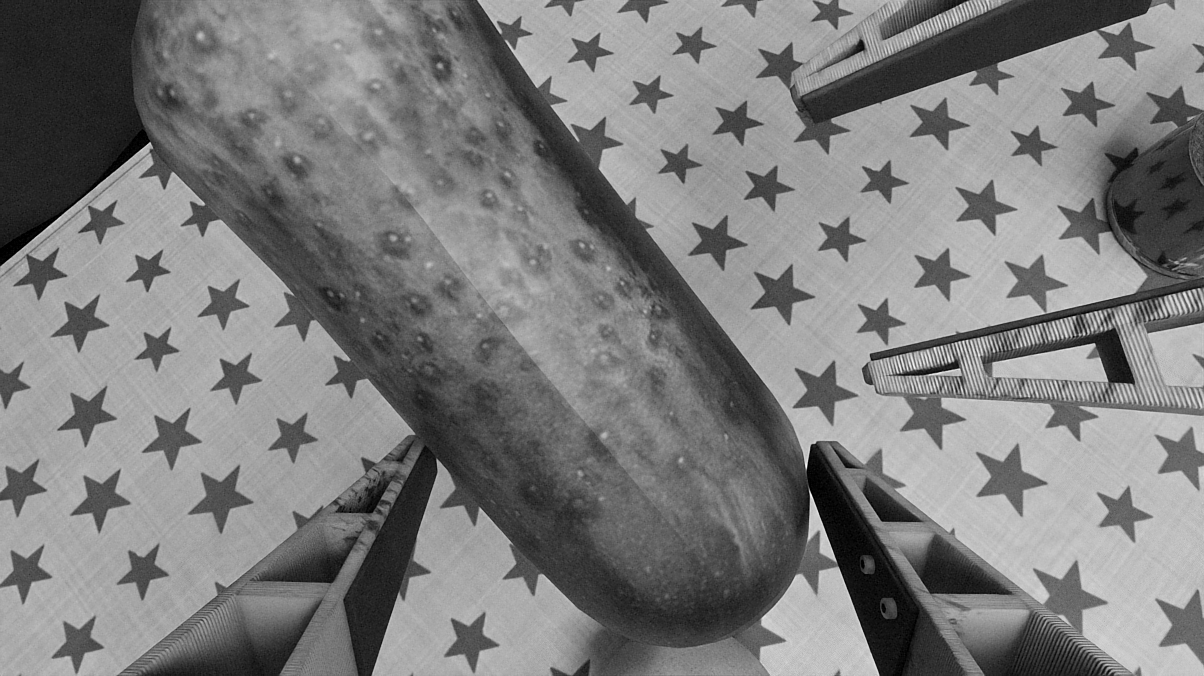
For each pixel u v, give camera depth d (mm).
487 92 95
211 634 80
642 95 430
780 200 401
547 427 94
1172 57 412
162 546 365
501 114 95
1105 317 70
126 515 372
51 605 360
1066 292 373
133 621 354
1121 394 68
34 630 356
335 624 81
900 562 89
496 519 107
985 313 372
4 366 404
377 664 340
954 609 81
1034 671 81
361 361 101
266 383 389
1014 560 334
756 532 99
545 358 92
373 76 85
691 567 97
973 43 86
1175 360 358
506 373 92
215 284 411
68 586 362
